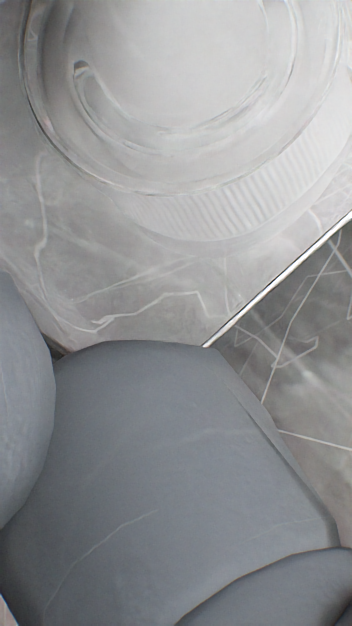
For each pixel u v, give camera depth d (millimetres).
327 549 65
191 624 62
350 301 209
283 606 62
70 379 73
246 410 72
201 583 63
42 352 64
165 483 67
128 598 64
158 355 74
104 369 73
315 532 66
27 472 62
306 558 64
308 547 65
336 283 210
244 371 210
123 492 67
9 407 60
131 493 67
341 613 61
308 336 209
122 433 69
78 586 66
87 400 71
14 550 71
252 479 67
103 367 73
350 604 61
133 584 65
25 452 61
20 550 70
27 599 70
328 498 204
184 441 69
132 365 73
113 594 65
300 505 67
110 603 65
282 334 210
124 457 68
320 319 209
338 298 209
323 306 210
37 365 62
